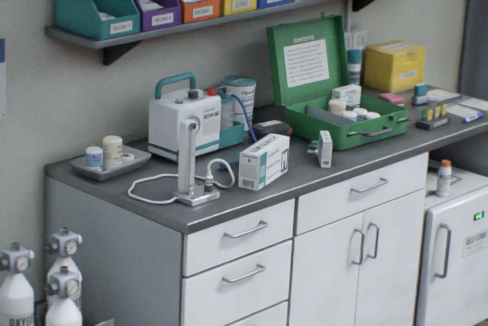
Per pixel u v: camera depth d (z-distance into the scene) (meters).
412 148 4.863
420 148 4.899
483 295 5.495
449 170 5.186
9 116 4.354
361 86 5.552
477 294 5.458
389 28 5.709
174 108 4.521
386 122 4.918
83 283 4.503
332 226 4.645
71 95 4.522
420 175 4.957
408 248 5.029
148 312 4.306
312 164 4.647
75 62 4.496
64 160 4.560
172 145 4.564
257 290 4.438
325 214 4.598
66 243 4.178
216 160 4.268
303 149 4.787
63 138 4.547
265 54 5.178
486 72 6.294
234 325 4.399
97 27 4.229
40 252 4.609
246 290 4.396
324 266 4.674
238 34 5.038
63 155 4.567
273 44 4.908
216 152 4.712
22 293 4.084
